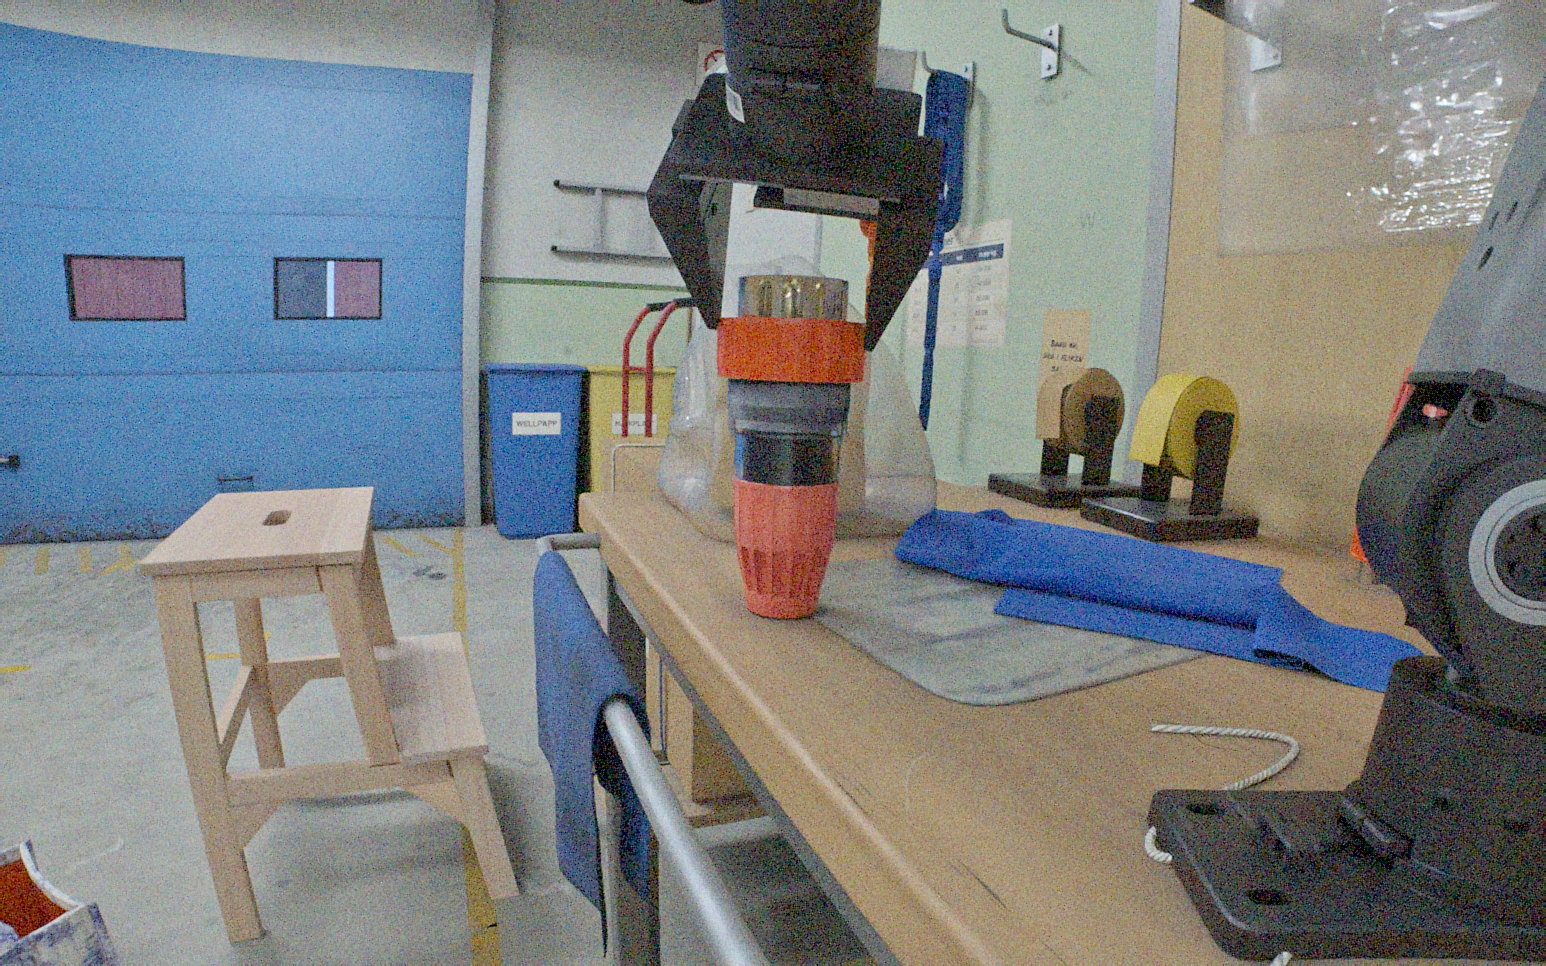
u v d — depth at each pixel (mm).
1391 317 658
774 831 1636
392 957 1156
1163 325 929
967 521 594
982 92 1218
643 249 4242
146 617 2463
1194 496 719
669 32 4045
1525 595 160
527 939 1247
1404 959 177
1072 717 329
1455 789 183
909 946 219
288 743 1778
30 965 886
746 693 343
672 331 4488
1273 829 209
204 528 1156
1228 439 718
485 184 3876
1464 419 171
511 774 1773
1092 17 974
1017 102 1141
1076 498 843
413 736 1251
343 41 3399
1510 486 158
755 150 305
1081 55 1004
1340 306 707
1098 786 272
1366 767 219
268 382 3528
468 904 1314
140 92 3054
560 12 3788
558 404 3801
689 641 418
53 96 2925
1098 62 977
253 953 1108
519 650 2516
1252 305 806
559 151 3986
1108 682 368
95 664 2056
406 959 1157
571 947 1241
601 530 652
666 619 461
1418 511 180
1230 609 448
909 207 316
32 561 2959
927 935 210
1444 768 186
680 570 520
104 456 3263
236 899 1112
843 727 312
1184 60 847
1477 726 178
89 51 2939
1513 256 163
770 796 387
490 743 1905
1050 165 1090
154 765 1590
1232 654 406
